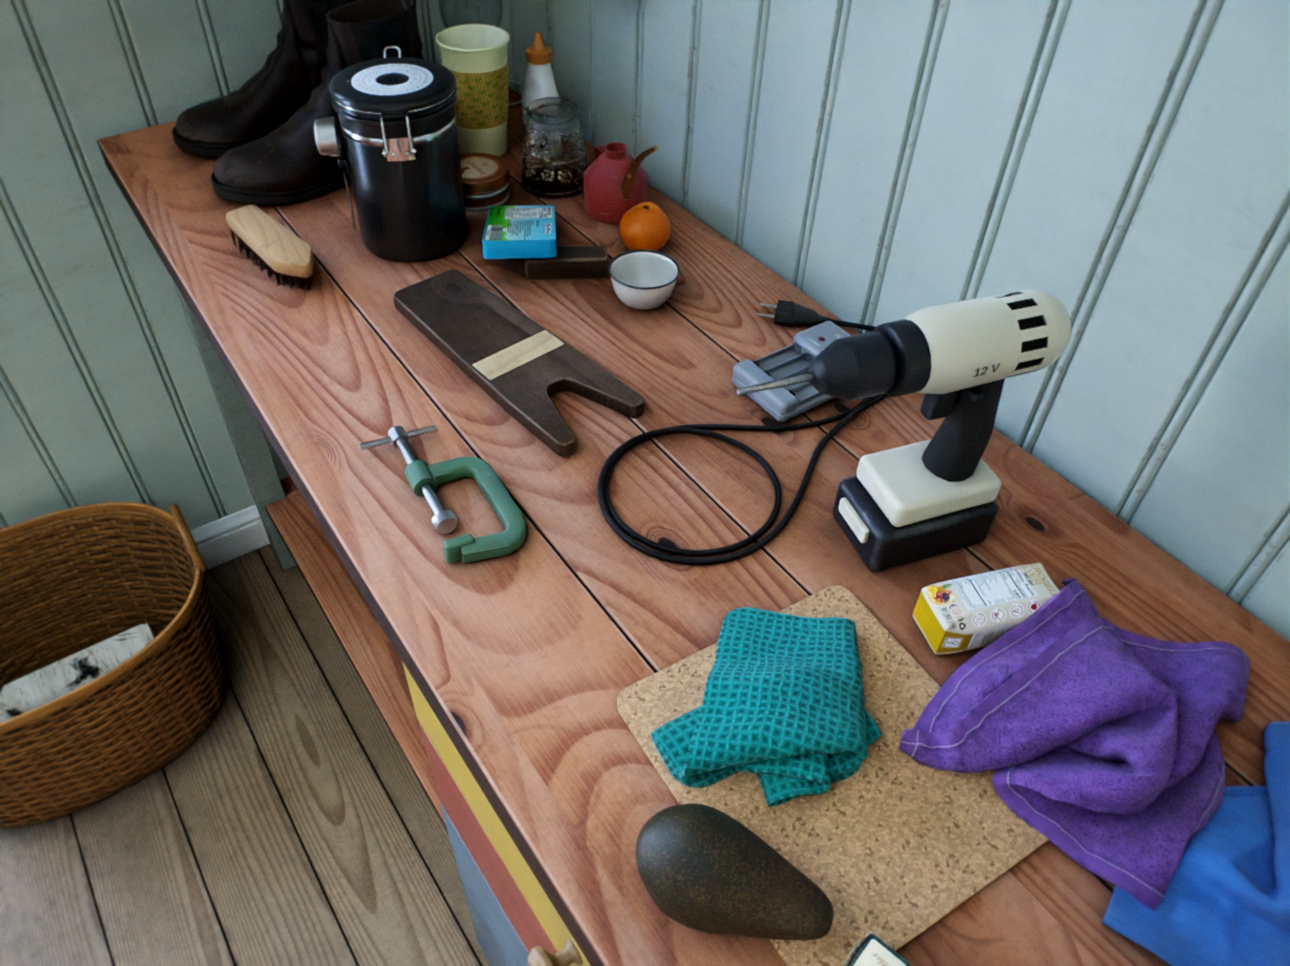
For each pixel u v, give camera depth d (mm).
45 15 1146
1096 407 795
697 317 979
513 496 785
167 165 1186
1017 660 645
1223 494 727
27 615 1566
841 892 553
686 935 537
